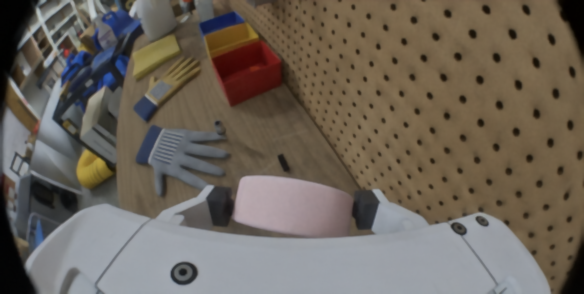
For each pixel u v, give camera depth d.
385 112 0.213
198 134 0.356
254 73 0.364
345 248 0.050
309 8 0.236
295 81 0.412
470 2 0.063
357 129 0.284
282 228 0.075
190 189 0.318
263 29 0.433
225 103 0.412
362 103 0.246
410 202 0.231
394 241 0.051
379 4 0.139
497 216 0.101
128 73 0.474
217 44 0.476
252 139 0.373
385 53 0.170
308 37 0.281
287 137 0.379
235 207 0.094
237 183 0.331
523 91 0.056
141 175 0.318
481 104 0.098
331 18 0.211
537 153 0.054
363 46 0.192
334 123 0.342
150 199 0.298
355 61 0.218
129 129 0.368
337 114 0.321
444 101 0.132
